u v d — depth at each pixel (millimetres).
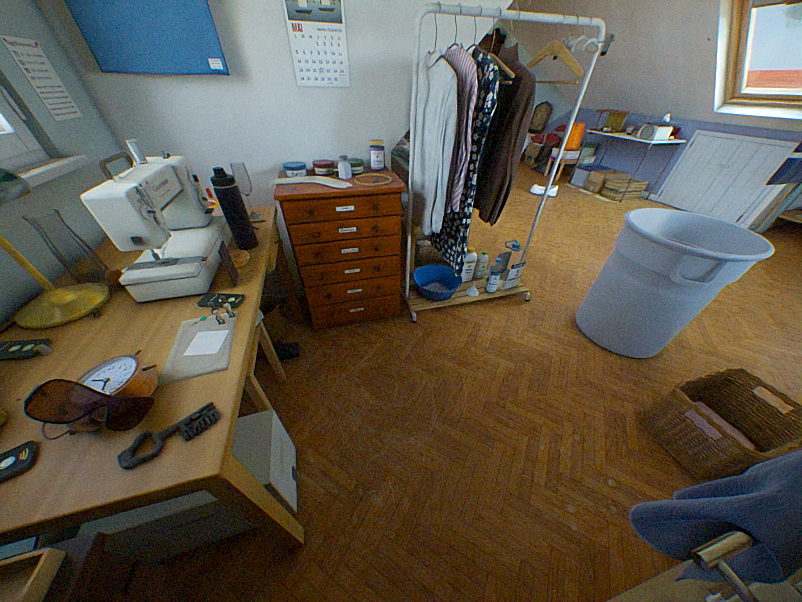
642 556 906
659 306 1328
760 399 1157
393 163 2107
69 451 448
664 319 1357
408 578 856
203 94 1161
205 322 685
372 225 1322
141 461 438
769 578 331
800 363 1557
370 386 1390
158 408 508
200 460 441
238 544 911
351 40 1180
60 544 345
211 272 815
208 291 787
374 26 1172
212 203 1086
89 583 345
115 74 1060
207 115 1206
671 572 721
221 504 757
